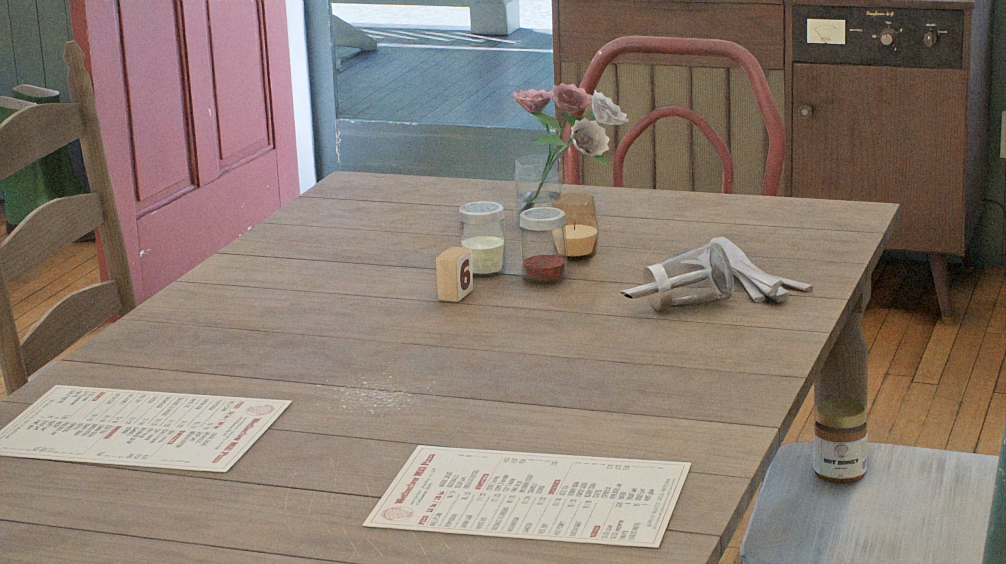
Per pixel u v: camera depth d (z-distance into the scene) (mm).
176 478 2198
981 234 4997
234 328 2631
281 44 5393
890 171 4553
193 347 2570
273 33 5350
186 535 2067
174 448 2270
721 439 2237
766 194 3420
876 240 2859
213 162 5147
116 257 3205
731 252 2769
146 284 4927
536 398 2368
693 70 4631
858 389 3023
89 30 4615
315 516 2096
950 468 2861
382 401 2379
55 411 2385
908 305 4773
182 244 5054
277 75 5390
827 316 2583
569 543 2015
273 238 2978
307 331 2607
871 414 4181
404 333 2586
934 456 2897
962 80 4435
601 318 2608
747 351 2480
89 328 3130
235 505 2129
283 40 5400
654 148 4719
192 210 5080
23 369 2927
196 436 2300
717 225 2952
